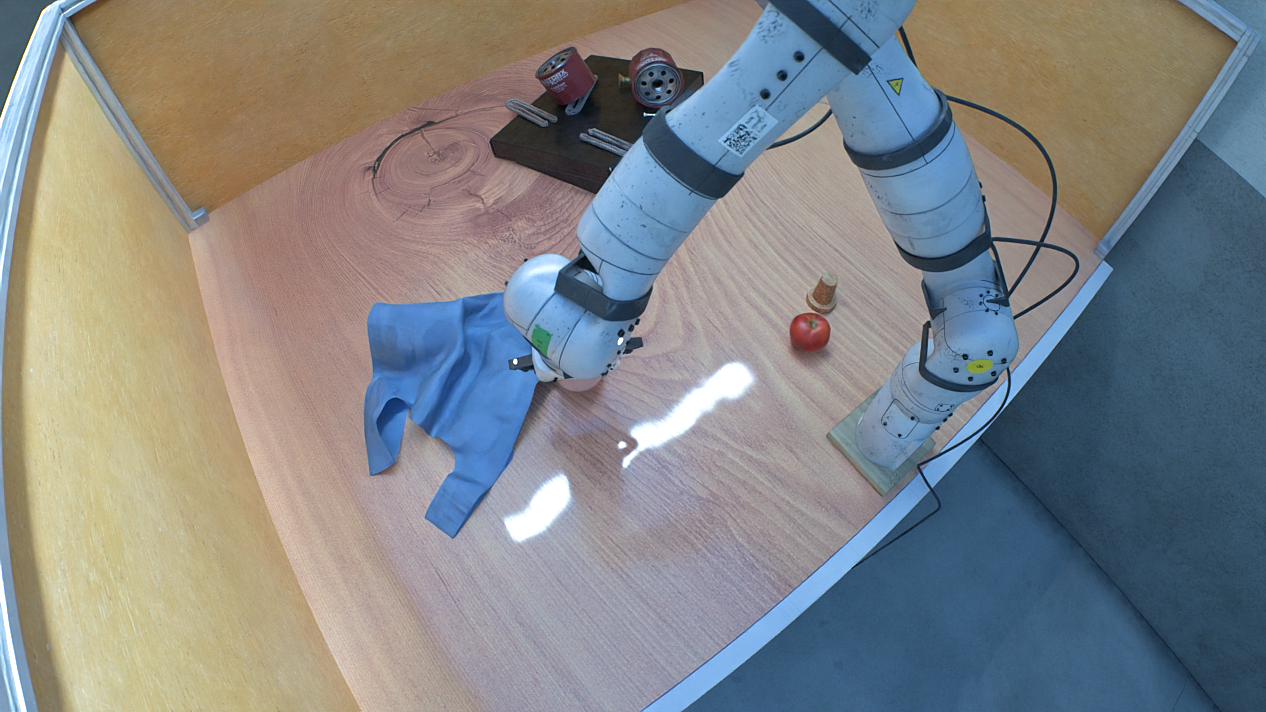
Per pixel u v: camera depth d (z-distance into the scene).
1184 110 0.781
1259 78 0.648
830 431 0.836
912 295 0.989
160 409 0.596
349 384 0.897
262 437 0.844
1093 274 1.028
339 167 1.181
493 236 1.060
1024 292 0.996
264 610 0.576
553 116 1.151
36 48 0.542
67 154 0.591
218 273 1.029
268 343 0.939
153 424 0.558
